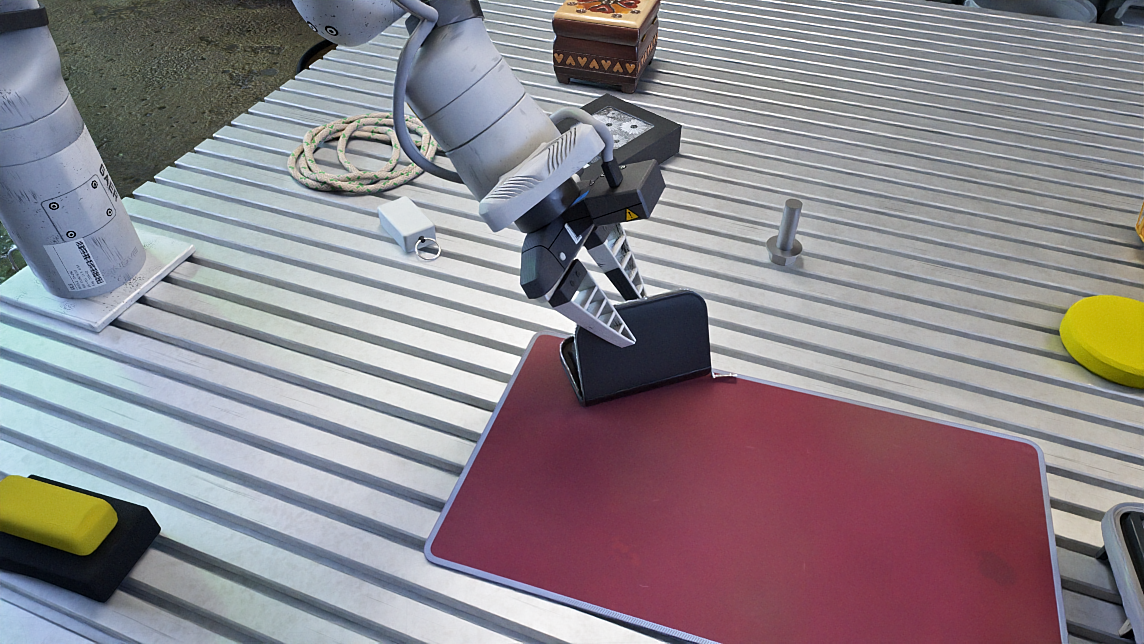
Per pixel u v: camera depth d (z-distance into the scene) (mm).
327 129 935
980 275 764
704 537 553
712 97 1025
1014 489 582
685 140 951
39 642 502
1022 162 920
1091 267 773
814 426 625
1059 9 2027
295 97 1026
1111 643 510
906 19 1204
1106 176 895
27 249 692
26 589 529
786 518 564
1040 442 617
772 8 1235
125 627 510
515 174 500
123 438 636
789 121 980
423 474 596
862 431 621
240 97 2521
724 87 1045
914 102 1018
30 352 690
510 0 1260
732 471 594
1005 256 790
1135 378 648
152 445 626
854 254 788
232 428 630
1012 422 632
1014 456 604
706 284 755
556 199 544
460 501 575
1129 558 495
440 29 507
